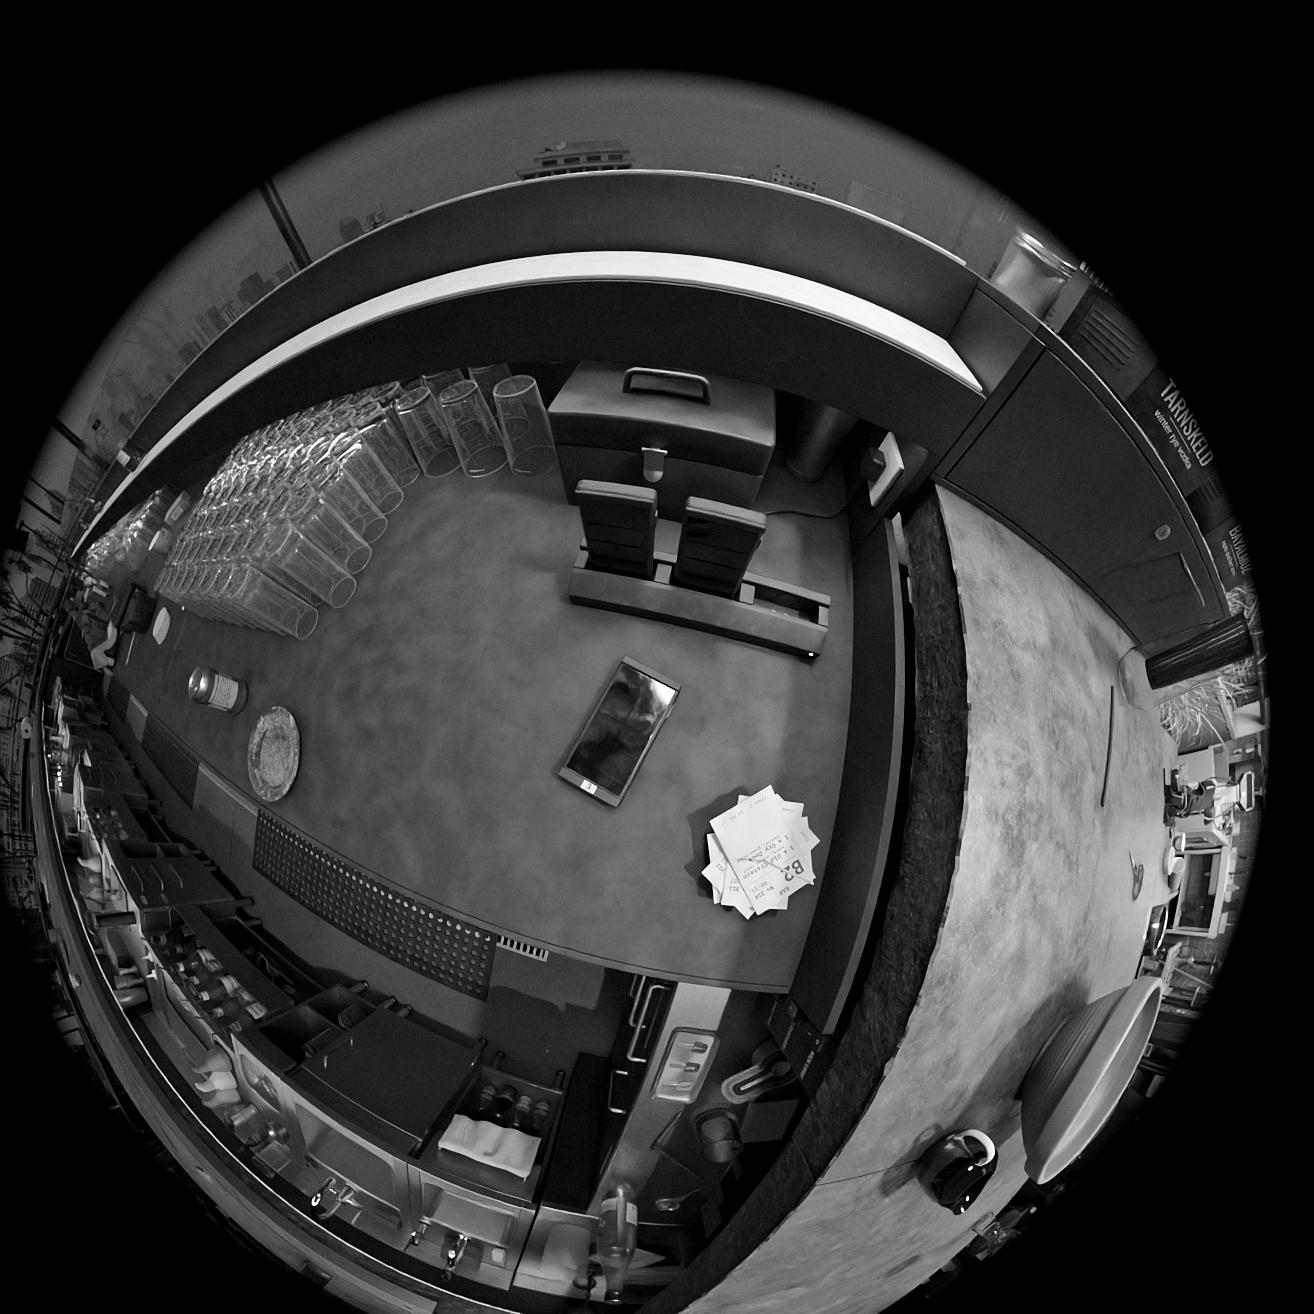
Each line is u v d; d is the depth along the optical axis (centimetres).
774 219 13.7
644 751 41.9
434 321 23.0
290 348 23.3
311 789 43.6
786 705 44.1
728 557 35.6
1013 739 23.5
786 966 37.8
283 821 42.7
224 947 75.8
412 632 47.7
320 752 44.7
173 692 49.0
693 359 26.7
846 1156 16.0
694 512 30.4
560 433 37.3
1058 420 12.2
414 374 30.2
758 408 34.0
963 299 12.2
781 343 22.1
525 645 46.6
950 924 20.8
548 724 44.5
